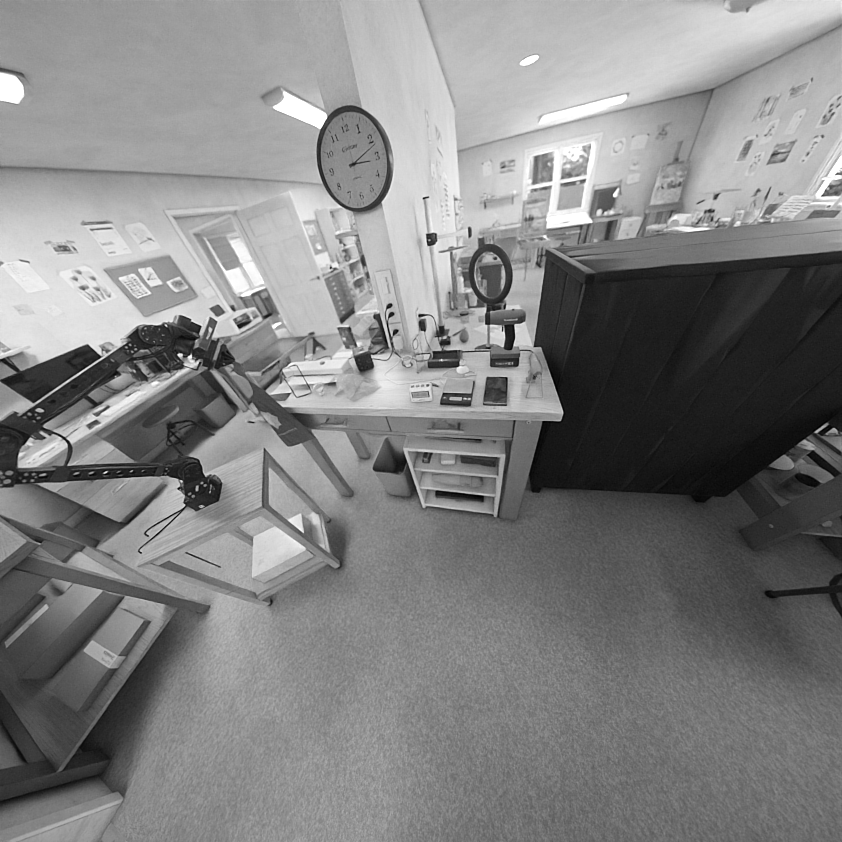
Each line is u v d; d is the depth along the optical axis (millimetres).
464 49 1601
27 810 606
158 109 1427
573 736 705
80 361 1729
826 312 528
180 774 773
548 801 623
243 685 947
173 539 751
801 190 2376
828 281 491
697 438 869
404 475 1345
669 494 1210
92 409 1871
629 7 1427
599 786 624
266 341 2986
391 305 1017
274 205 2966
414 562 1224
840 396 648
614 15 1485
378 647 981
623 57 2065
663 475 1042
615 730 695
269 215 3060
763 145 2713
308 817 670
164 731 866
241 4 945
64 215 1727
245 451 2184
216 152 2233
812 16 1752
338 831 643
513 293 4131
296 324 4193
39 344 1657
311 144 2687
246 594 1043
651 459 992
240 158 2530
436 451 1027
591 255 749
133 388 2055
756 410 741
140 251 2202
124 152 1758
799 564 882
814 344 579
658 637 832
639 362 728
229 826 674
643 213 4523
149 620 1031
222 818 688
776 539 874
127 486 1740
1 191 1446
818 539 924
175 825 686
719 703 684
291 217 3039
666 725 679
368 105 665
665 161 3967
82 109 1229
